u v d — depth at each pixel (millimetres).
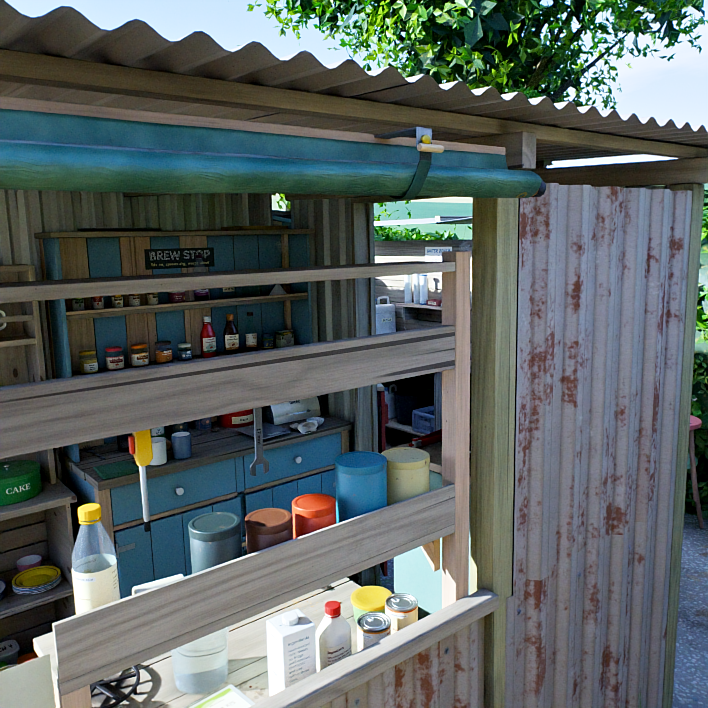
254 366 1093
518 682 1658
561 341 1605
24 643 2879
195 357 3152
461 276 1372
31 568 2722
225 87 979
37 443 896
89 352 2781
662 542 2028
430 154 1042
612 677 1928
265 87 1019
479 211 1407
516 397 1480
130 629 1009
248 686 1429
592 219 1627
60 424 912
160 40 779
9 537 2792
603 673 1924
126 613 1002
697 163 1871
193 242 3142
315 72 939
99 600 1025
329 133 1044
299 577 1201
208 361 1041
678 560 2093
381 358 1265
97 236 2659
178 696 1405
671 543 2046
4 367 2706
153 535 2674
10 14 690
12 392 870
